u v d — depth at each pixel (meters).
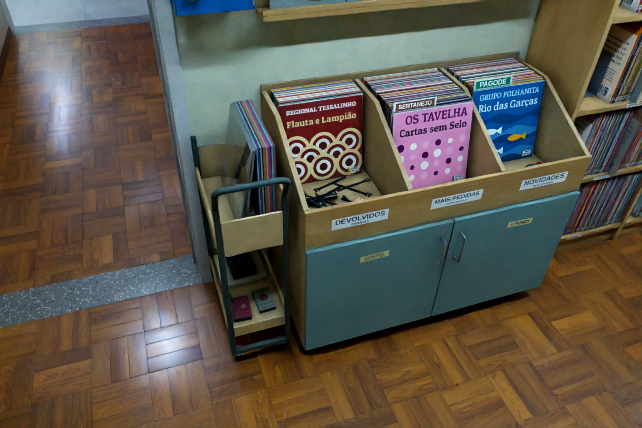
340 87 1.914
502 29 2.092
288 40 1.823
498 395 2.009
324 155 1.949
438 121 1.853
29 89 3.802
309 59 1.894
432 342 2.190
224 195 1.912
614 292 2.433
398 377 2.058
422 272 1.971
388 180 1.856
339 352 2.140
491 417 1.939
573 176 1.941
